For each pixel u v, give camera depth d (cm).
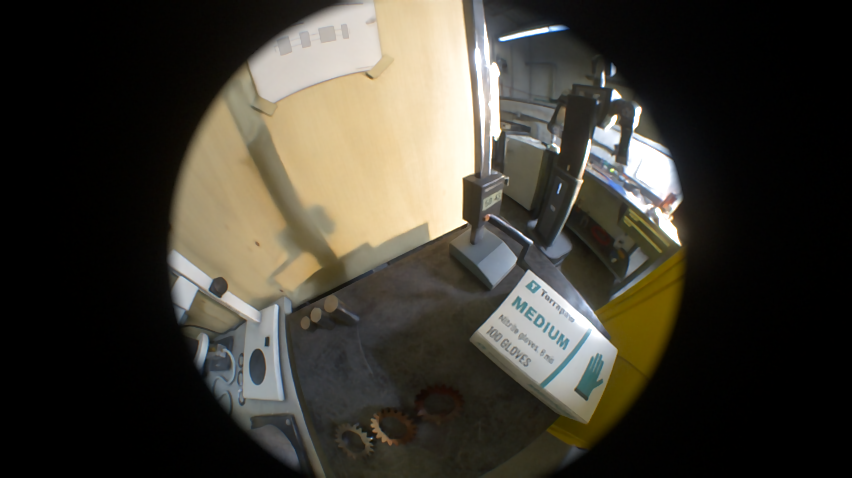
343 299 29.9
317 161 21.4
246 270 22.0
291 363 21.1
